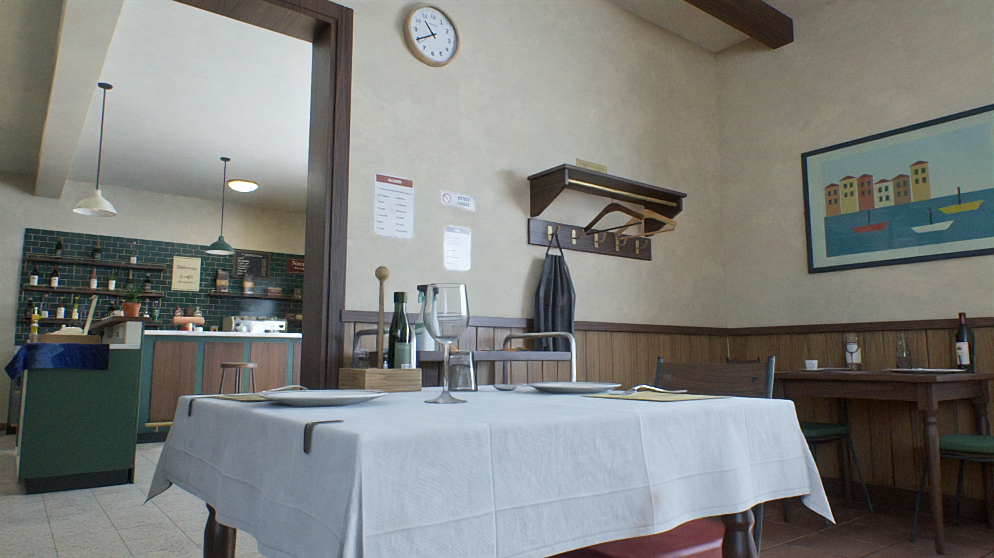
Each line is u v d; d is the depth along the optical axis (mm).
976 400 3160
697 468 917
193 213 8876
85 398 4120
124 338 4333
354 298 2765
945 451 2833
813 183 4028
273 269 9465
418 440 650
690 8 4103
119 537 2960
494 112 3354
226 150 6889
